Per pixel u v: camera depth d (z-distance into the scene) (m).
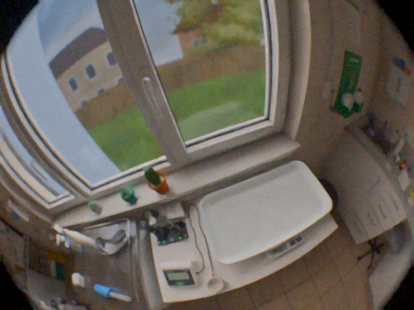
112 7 0.156
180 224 0.593
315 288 0.669
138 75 0.330
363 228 0.639
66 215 0.593
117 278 0.399
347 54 0.315
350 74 0.404
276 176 0.618
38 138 0.308
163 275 0.413
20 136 0.208
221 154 0.693
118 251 0.483
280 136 0.697
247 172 0.683
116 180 0.642
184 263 0.428
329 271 0.723
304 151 0.768
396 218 0.263
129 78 0.342
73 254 1.152
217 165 0.653
